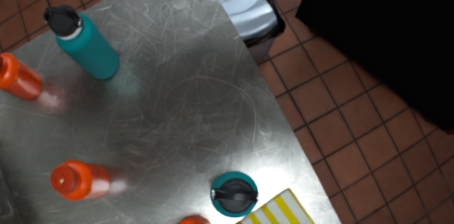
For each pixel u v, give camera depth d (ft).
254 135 2.619
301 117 5.498
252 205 1.888
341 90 5.574
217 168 2.578
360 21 4.322
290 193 2.517
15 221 2.384
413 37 3.827
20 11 5.876
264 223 2.471
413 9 3.446
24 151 2.598
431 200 5.224
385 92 5.566
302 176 2.563
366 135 5.438
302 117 5.497
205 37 2.759
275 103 2.665
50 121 2.642
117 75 2.708
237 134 2.622
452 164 5.329
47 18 1.916
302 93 5.567
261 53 5.198
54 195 2.536
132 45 2.751
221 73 2.706
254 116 2.645
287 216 2.464
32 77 2.523
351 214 5.212
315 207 2.519
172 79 2.699
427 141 5.409
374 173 5.326
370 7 3.949
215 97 2.672
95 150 2.602
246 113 2.649
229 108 2.657
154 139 2.618
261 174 2.567
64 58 2.738
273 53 5.688
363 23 4.313
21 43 5.757
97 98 2.676
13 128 2.632
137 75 2.706
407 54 4.179
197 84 2.691
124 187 2.552
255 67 2.716
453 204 5.199
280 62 5.660
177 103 2.666
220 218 2.510
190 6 2.809
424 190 5.258
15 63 2.279
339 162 5.365
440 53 3.684
